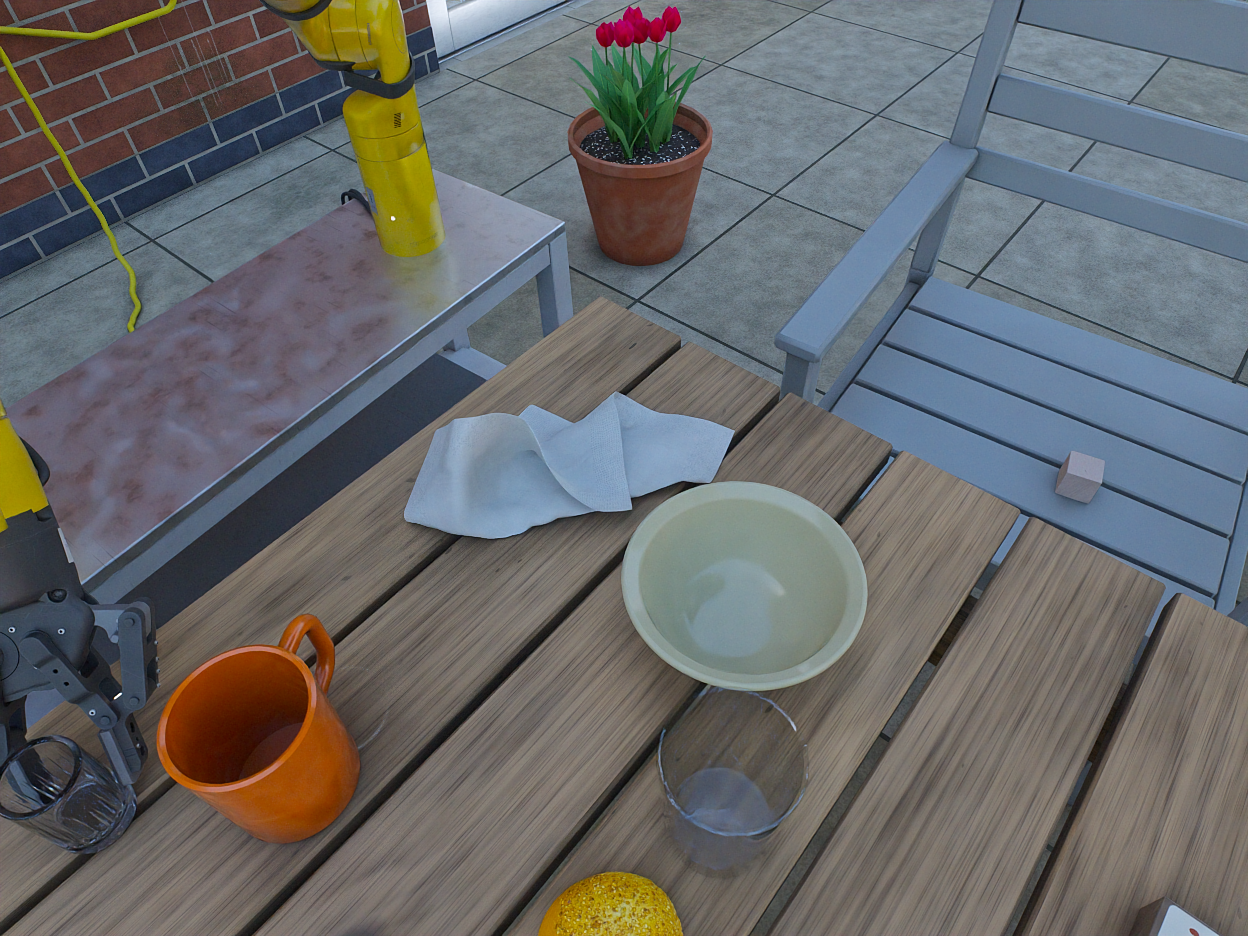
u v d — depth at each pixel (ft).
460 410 2.257
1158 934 1.313
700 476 2.061
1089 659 1.736
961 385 3.695
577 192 7.491
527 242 3.724
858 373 3.903
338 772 1.483
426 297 3.473
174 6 6.603
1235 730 1.627
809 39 9.629
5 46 6.023
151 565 2.757
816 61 9.231
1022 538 1.945
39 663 1.424
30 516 1.393
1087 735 1.628
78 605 1.453
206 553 3.639
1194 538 3.125
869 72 9.030
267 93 7.791
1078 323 6.181
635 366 2.361
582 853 1.502
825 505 2.020
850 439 2.162
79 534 2.683
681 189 6.183
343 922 1.431
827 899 1.444
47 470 1.491
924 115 8.361
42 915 1.441
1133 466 3.366
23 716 1.522
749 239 6.959
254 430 2.980
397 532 1.988
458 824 1.539
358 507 2.041
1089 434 3.487
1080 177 3.617
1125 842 1.494
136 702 1.496
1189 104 8.476
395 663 1.760
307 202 7.472
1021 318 3.995
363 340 3.298
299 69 7.924
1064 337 3.899
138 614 1.474
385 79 3.060
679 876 1.473
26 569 1.374
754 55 9.357
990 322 3.979
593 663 1.753
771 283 6.556
